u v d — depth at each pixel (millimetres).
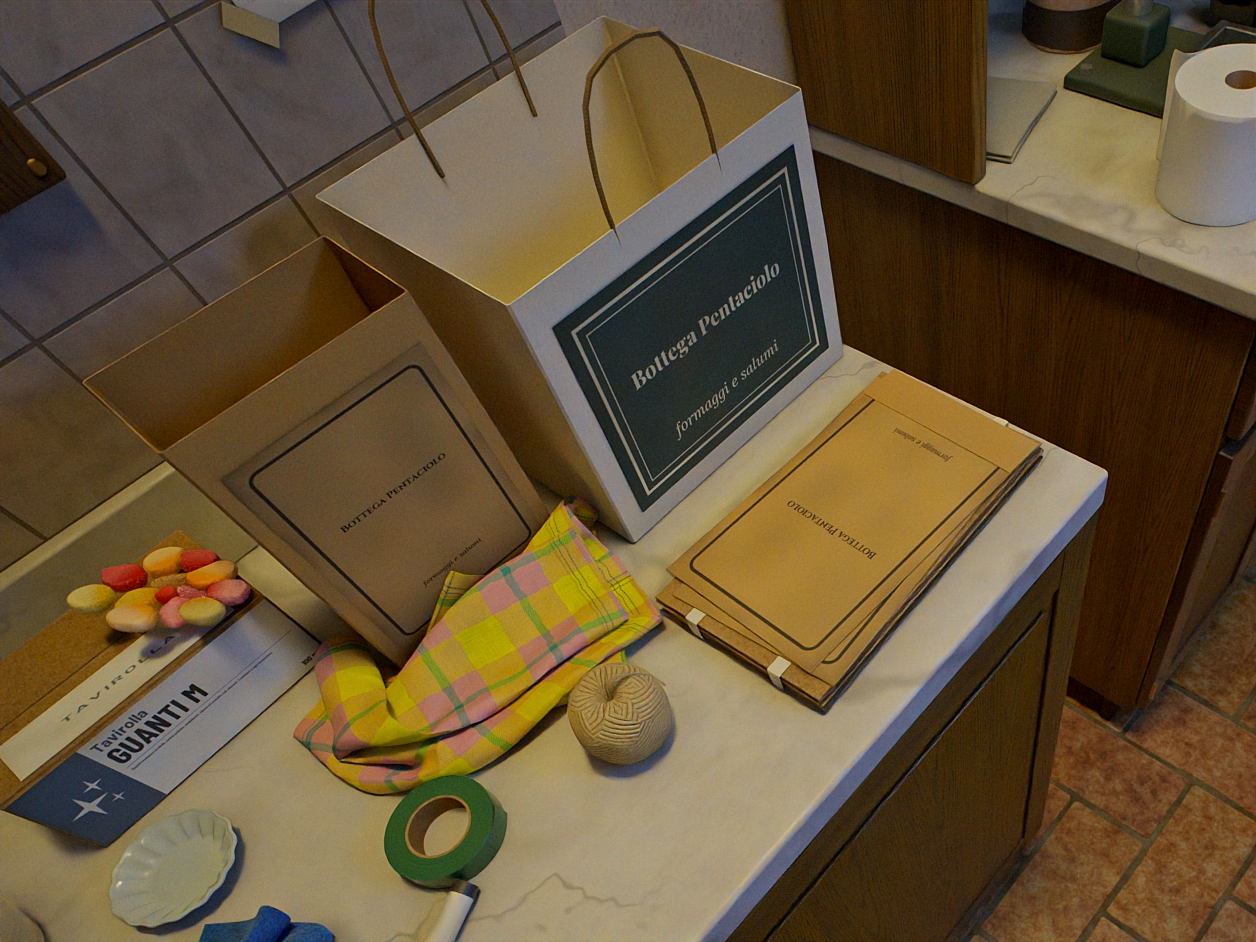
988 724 839
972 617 652
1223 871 1467
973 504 671
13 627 644
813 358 762
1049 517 689
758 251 646
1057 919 1454
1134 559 1202
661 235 573
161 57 558
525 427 664
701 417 693
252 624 625
